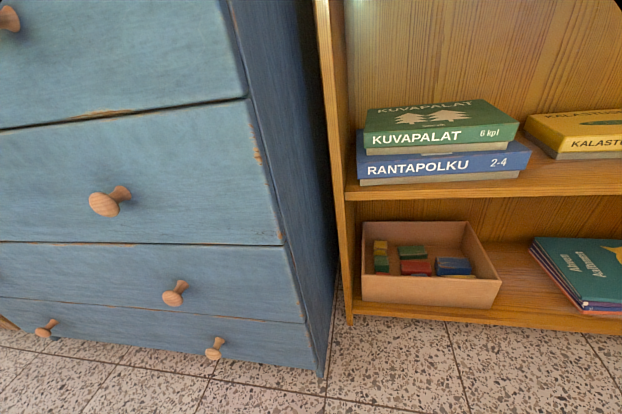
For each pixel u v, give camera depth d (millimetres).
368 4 496
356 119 630
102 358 722
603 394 497
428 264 697
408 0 482
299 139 401
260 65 255
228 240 338
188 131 252
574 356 559
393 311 624
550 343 587
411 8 488
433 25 497
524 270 667
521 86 529
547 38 478
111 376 674
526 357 570
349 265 566
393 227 765
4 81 257
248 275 376
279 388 590
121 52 219
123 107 250
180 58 213
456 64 527
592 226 681
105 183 317
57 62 235
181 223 335
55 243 425
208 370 648
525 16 466
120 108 251
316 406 550
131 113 273
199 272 395
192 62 213
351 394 559
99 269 446
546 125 469
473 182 424
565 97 526
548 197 656
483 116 411
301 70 419
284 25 333
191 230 340
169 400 604
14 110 276
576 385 516
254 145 249
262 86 259
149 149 274
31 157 313
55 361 737
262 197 284
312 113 501
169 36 204
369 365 602
